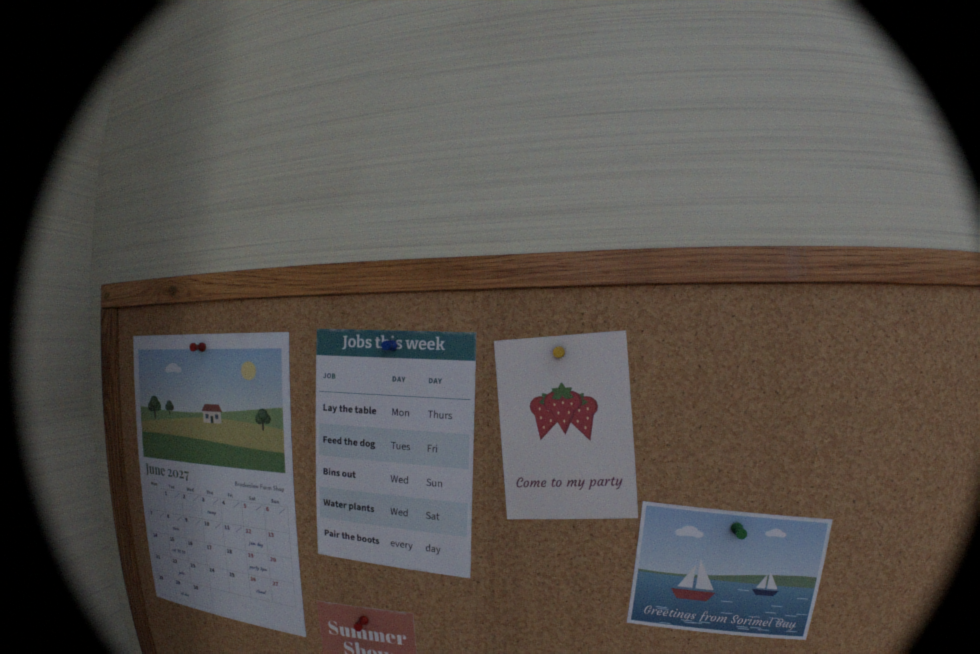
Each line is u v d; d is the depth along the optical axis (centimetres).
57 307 42.0
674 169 33.8
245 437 40.0
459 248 37.3
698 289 32.3
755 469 31.8
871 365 30.0
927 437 29.1
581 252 33.3
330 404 38.2
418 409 36.6
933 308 28.9
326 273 37.4
